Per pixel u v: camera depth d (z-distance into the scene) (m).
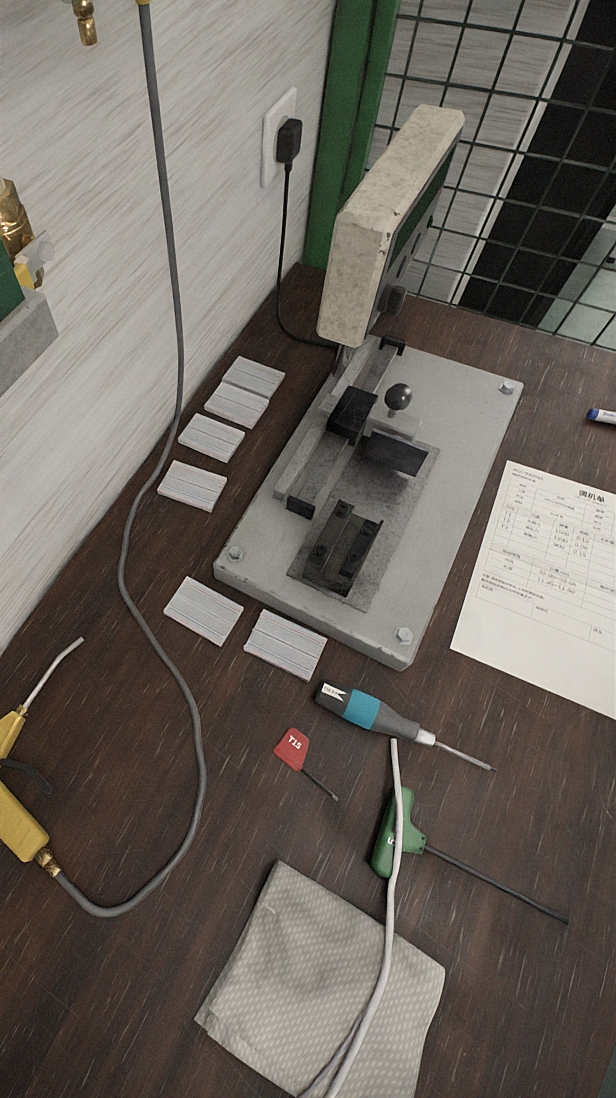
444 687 0.569
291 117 0.689
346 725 0.558
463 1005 0.446
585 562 0.623
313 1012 0.443
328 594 0.582
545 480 0.679
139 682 0.597
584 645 0.577
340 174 0.827
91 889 0.505
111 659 0.612
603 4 0.979
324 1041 0.434
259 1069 0.431
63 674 0.608
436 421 0.688
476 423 0.681
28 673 0.611
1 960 0.485
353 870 0.497
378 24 0.673
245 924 0.483
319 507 0.639
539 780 0.520
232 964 0.462
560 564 0.624
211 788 0.539
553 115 1.162
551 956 0.456
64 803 0.543
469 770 0.529
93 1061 0.447
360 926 0.459
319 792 0.530
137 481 0.728
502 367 0.776
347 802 0.524
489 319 0.825
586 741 0.533
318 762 0.543
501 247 1.422
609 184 1.205
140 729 0.572
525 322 1.546
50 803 0.544
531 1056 0.427
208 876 0.503
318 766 0.541
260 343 0.838
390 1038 0.425
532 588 0.613
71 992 0.470
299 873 0.488
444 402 0.701
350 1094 0.418
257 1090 0.431
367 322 0.525
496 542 0.644
